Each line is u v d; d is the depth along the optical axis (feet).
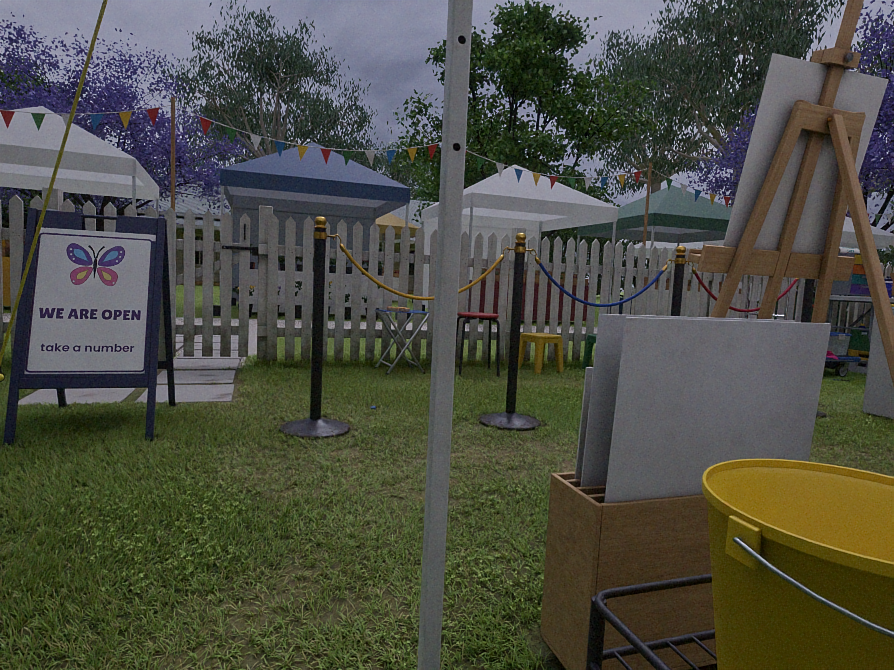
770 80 4.528
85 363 7.044
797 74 4.585
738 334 2.988
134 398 9.424
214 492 5.414
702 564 3.105
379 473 6.333
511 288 15.153
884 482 1.582
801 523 1.663
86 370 7.031
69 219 7.344
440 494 1.901
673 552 3.031
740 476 1.650
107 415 8.101
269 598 3.772
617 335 3.023
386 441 7.605
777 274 5.117
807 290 10.657
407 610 3.762
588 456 3.091
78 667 3.084
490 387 11.591
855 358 16.038
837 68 4.620
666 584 1.741
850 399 12.331
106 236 7.427
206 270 12.667
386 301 13.840
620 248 15.783
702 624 3.152
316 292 7.764
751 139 4.649
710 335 2.930
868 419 10.269
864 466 7.512
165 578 3.959
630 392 2.830
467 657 3.322
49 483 5.628
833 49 4.518
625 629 1.494
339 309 13.499
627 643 2.997
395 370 13.275
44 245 7.175
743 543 1.225
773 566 1.163
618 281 15.876
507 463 6.942
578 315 15.584
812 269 5.225
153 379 7.228
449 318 1.845
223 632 3.376
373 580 4.117
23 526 4.618
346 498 5.615
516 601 3.833
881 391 10.757
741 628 1.316
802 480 1.669
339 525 4.999
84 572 3.940
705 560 3.109
